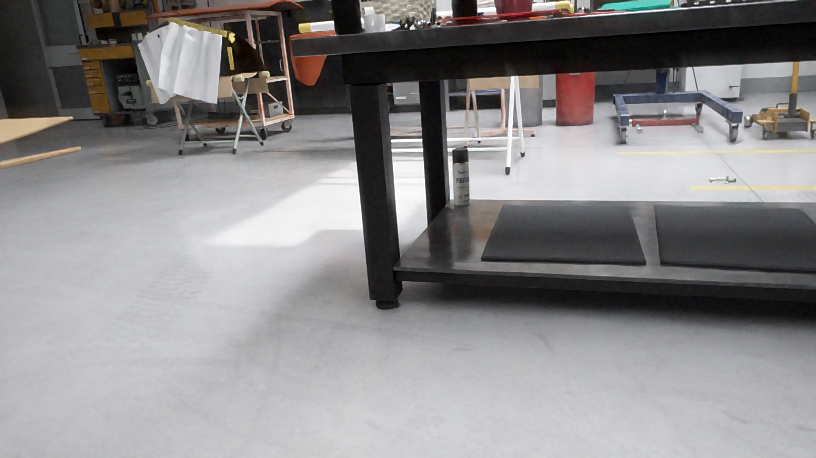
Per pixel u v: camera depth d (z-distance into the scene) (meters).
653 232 1.804
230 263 2.217
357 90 1.545
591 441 1.119
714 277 1.457
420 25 1.513
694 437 1.110
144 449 1.188
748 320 1.526
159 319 1.780
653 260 1.589
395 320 1.665
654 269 1.530
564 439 1.130
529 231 1.882
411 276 1.693
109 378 1.466
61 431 1.266
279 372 1.438
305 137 5.294
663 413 1.185
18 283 2.166
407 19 1.462
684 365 1.346
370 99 1.542
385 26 1.634
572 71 1.395
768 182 2.790
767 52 1.272
